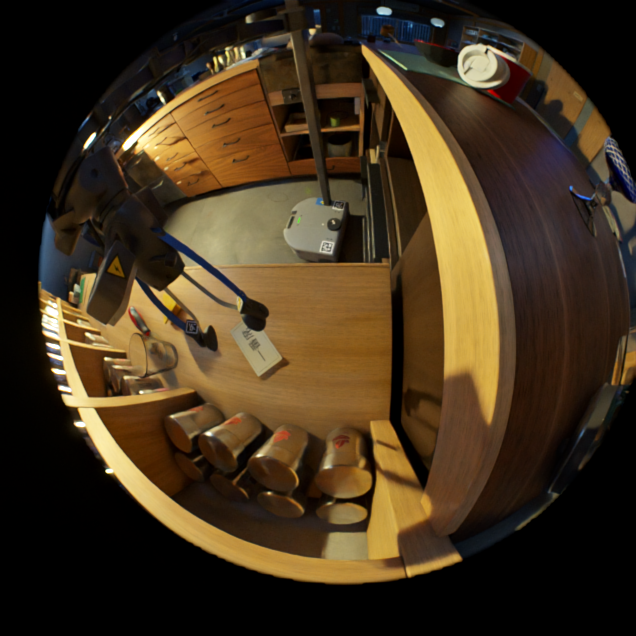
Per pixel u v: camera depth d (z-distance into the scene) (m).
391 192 0.446
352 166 1.107
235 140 0.810
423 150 0.113
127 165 0.575
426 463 0.121
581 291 0.054
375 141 0.809
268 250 1.117
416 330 0.222
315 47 0.332
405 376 0.250
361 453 0.171
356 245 1.104
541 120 0.165
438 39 1.243
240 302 0.205
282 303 0.295
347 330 0.281
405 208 0.409
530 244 0.063
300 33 0.167
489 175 0.075
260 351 0.274
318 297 0.296
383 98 0.314
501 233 0.065
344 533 0.090
